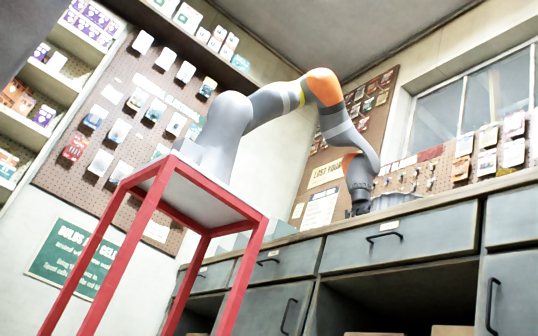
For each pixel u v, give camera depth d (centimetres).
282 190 344.3
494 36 261.6
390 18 321.4
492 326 105.7
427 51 309.1
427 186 233.5
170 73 317.5
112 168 276.6
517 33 255.8
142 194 169.4
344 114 196.9
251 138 342.0
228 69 321.1
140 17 305.0
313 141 368.7
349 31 341.0
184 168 142.8
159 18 300.5
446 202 136.2
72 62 280.8
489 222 121.2
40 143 242.9
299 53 373.8
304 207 325.0
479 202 128.5
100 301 118.3
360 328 173.3
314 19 341.6
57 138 265.6
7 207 236.4
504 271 110.5
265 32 366.3
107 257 261.6
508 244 113.9
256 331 180.3
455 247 125.7
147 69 308.5
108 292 120.1
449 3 299.0
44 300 239.2
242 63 326.3
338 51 359.8
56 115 266.7
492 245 116.9
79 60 283.6
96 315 117.0
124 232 271.5
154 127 299.4
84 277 252.1
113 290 121.0
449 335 131.8
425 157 250.0
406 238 142.3
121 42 305.3
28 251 241.4
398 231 146.7
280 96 185.4
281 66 379.7
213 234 177.8
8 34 57.4
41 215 249.6
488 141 216.8
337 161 321.8
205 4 353.8
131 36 308.9
